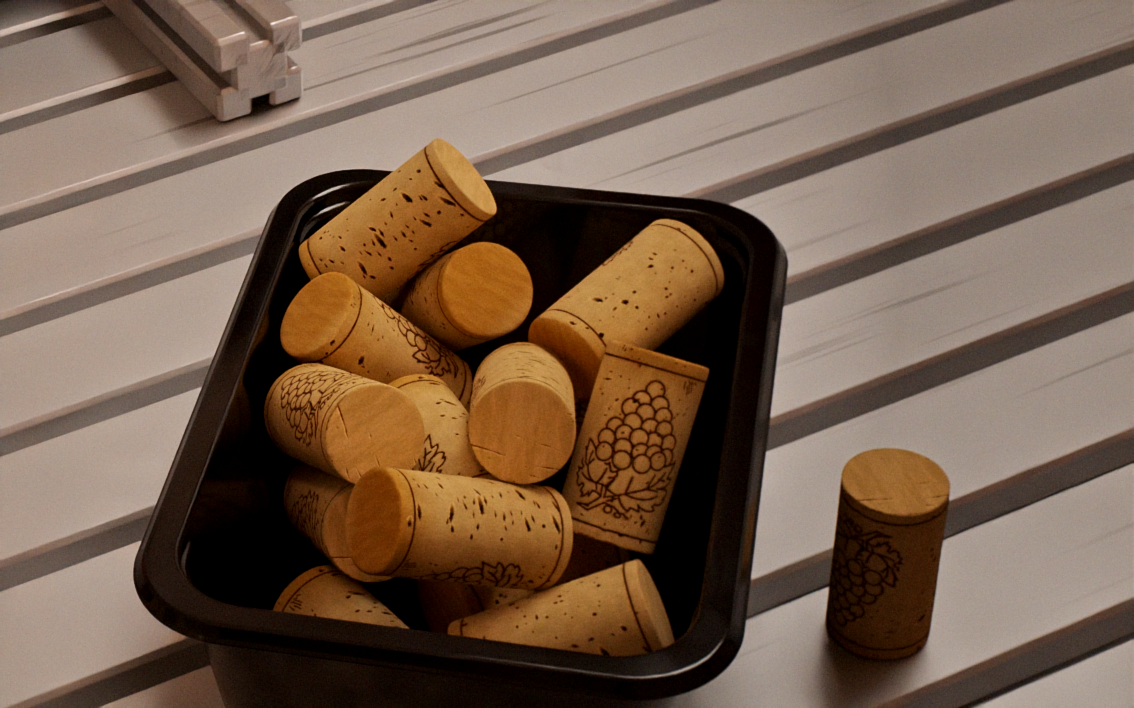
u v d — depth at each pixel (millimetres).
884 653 624
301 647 561
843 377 711
